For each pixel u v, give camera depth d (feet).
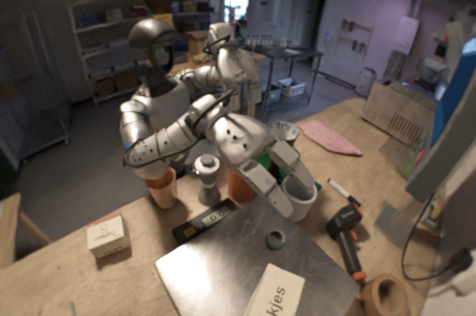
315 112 9.960
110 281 1.191
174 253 1.225
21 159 6.141
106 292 1.130
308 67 17.567
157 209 1.689
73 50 8.392
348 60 13.600
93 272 1.217
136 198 5.375
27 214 4.512
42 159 6.425
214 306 1.001
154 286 1.211
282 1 13.963
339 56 14.073
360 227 1.600
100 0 7.807
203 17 12.201
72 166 6.210
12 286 0.967
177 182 1.939
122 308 1.072
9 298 0.894
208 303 1.012
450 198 1.698
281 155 0.892
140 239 1.463
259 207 1.533
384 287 1.160
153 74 1.669
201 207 1.732
